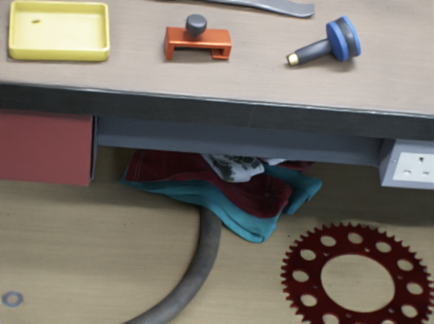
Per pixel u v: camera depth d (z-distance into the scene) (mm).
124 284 1847
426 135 1289
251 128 1368
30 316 1783
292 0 1386
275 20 1355
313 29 1351
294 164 2047
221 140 1382
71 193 1971
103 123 1361
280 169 2046
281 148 1393
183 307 1806
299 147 1392
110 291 1834
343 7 1388
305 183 2017
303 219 1989
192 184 1968
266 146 1390
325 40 1294
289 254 1922
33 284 1827
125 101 1249
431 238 1992
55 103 1251
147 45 1297
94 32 1298
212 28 1332
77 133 1309
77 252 1882
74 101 1249
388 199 2046
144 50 1291
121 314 1805
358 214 2012
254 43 1321
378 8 1394
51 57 1255
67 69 1254
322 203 2021
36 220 1920
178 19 1336
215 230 1907
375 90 1287
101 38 1292
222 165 2007
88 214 1942
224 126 1365
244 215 1952
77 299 1816
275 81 1279
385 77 1305
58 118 1292
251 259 1913
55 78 1242
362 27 1364
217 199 1941
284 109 1259
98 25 1308
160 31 1317
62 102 1250
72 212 1941
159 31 1317
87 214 1942
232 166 1989
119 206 1963
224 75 1276
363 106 1266
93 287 1836
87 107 1255
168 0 1359
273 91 1267
